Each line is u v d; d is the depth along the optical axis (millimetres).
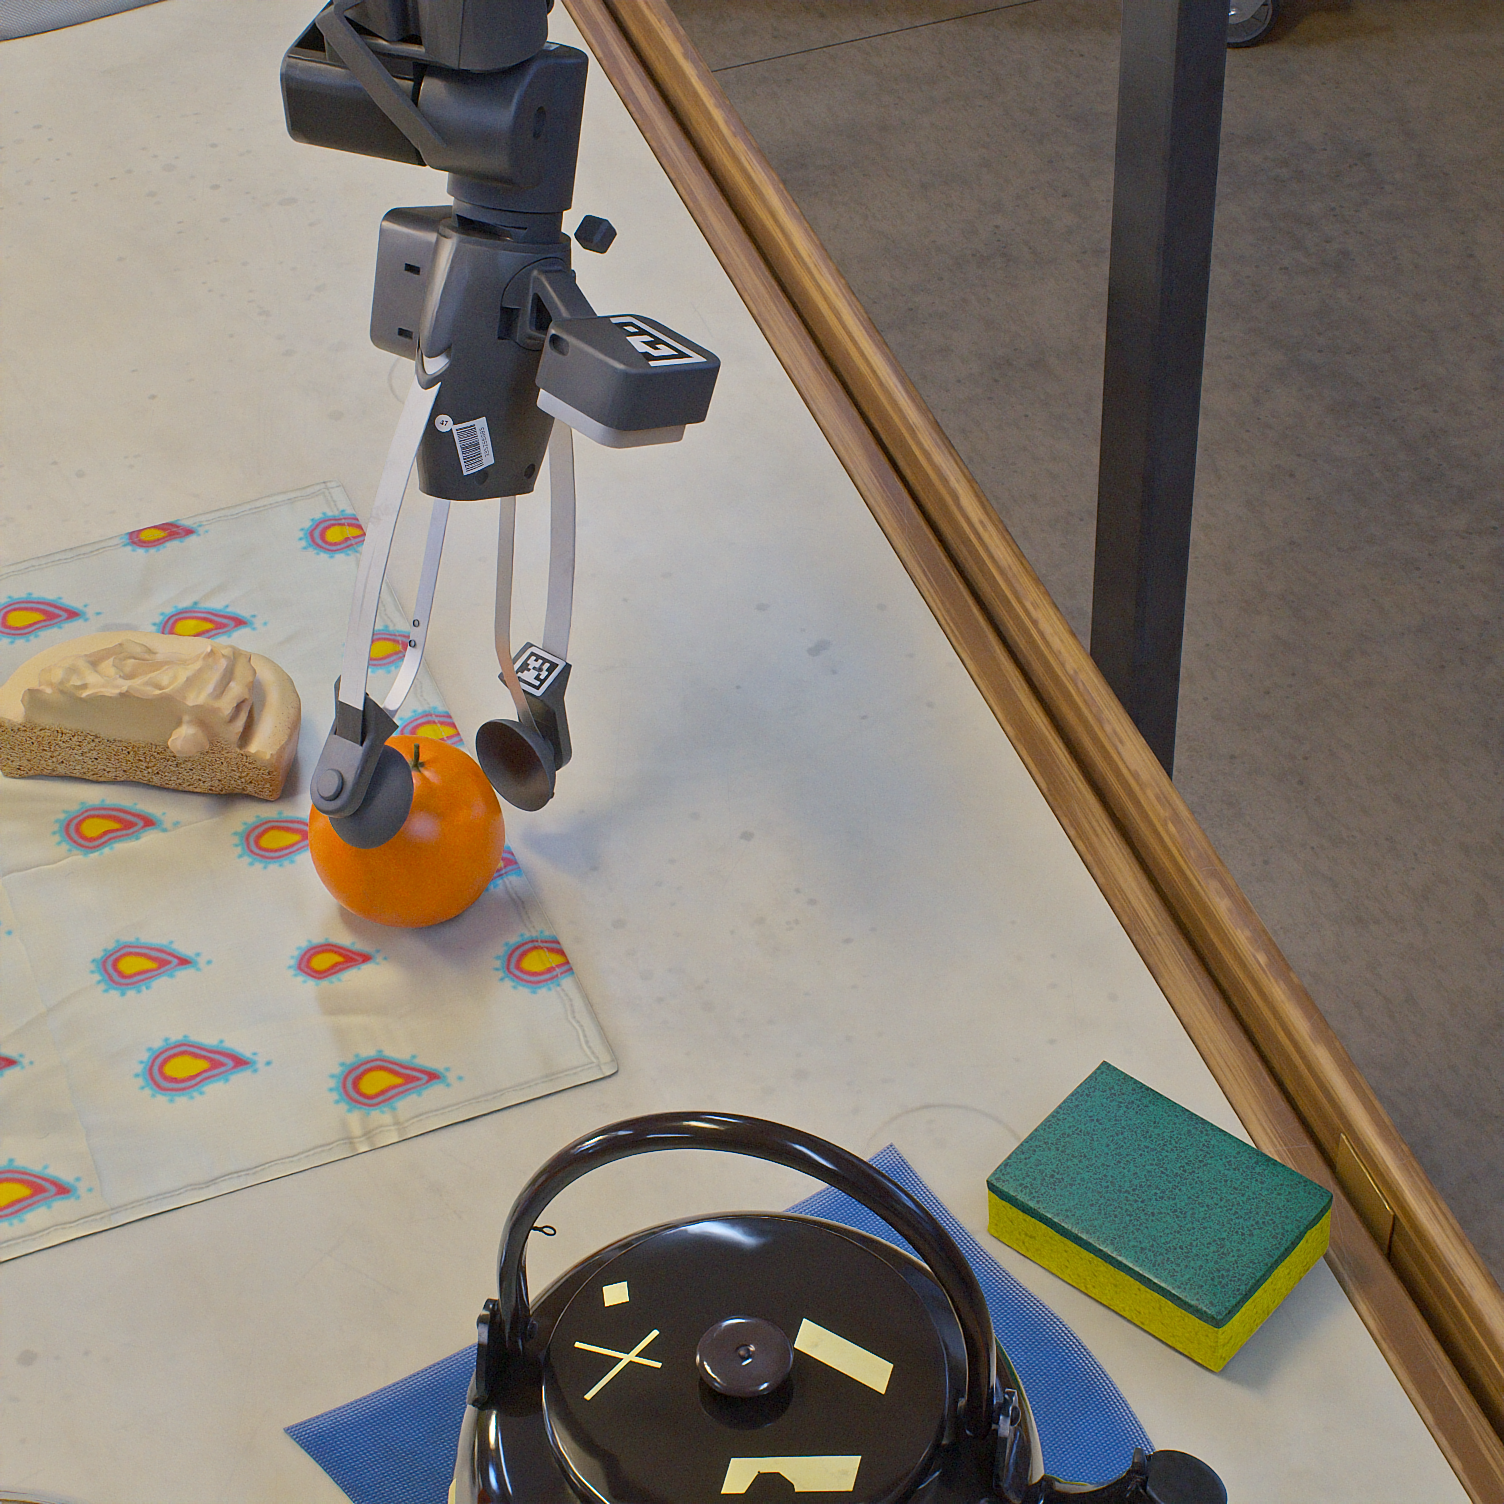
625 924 1353
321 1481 1169
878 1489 959
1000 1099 1282
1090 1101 1237
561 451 1317
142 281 1676
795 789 1406
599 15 1840
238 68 1812
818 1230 1024
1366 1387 1184
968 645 1467
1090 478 2734
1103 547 1793
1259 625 2601
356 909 1328
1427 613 2605
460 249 1242
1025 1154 1222
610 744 1428
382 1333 1213
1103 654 1840
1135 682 1833
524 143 1213
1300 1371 1190
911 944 1341
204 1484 1169
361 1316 1219
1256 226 2976
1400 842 2430
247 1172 1267
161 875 1378
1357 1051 2290
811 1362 989
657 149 1747
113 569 1517
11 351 1638
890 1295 1006
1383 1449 1166
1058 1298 1215
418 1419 1184
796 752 1422
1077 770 1410
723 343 1626
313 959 1342
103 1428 1187
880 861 1374
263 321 1650
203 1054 1308
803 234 1628
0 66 1820
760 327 1637
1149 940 1339
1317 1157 1259
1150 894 1357
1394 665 2564
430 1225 1247
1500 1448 1165
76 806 1409
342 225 1706
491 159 1210
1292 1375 1188
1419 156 3045
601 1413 978
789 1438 970
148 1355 1209
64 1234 1248
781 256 1656
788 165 3065
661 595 1496
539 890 1368
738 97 3147
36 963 1345
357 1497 1162
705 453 1567
